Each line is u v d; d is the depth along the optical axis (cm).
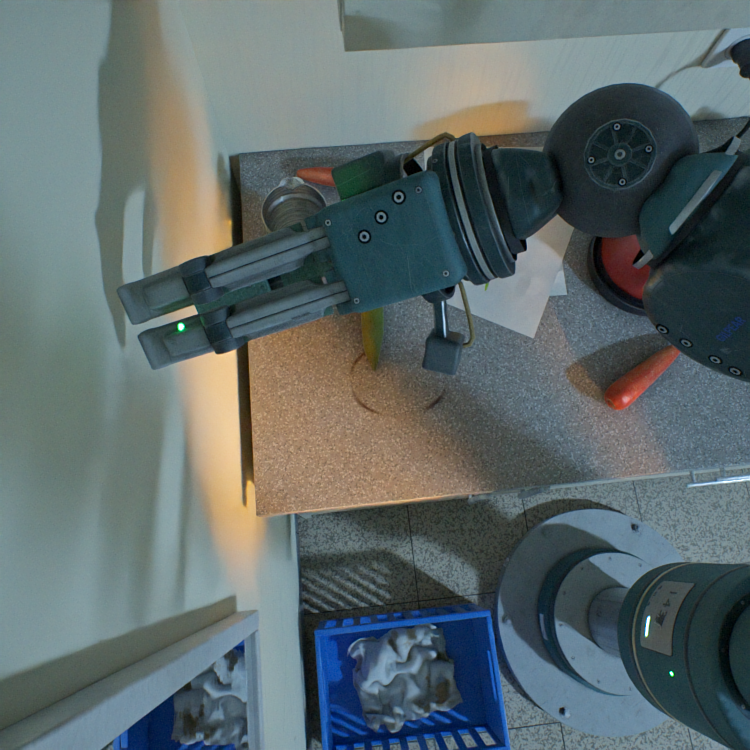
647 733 162.3
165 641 49.7
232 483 83.8
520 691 164.3
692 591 102.6
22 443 30.6
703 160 31.4
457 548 174.6
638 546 171.7
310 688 162.9
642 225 33.2
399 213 34.7
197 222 76.7
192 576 59.5
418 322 98.2
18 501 29.7
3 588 27.8
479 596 171.0
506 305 99.4
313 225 36.8
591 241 102.3
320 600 169.4
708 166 31.3
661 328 36.9
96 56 46.1
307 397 94.0
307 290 38.5
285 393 94.1
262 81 91.4
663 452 93.2
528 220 34.9
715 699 89.1
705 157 31.5
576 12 44.1
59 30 39.8
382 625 147.7
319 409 93.5
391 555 173.4
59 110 38.6
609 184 32.5
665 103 32.6
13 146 32.4
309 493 89.8
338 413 93.4
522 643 163.5
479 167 35.4
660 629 105.3
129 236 50.0
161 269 58.5
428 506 177.7
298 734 131.3
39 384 32.9
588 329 98.7
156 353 43.3
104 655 37.9
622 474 92.1
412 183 34.1
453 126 105.9
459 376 95.8
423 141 108.2
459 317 98.7
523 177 34.3
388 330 97.6
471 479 91.1
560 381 96.0
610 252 96.1
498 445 92.8
